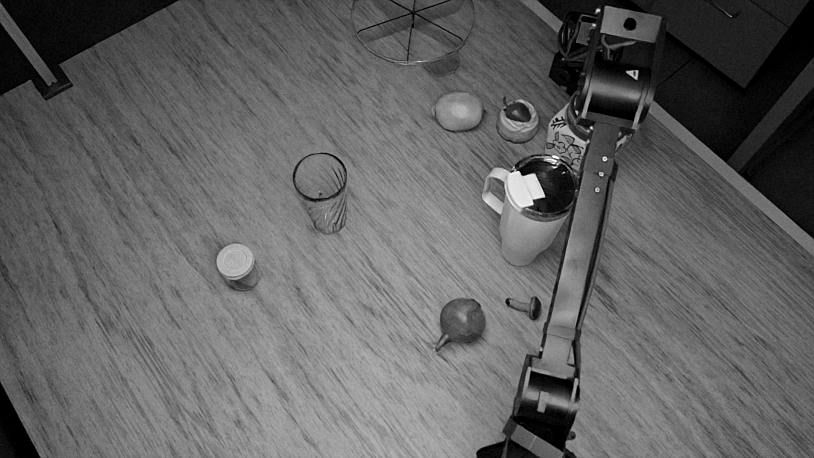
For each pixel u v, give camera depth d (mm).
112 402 1041
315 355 1076
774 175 2286
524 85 1314
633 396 1050
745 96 2432
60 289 1122
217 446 1014
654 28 812
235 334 1090
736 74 2304
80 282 1128
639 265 1148
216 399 1044
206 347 1080
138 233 1169
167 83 1311
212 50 1348
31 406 1037
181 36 1363
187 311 1107
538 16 1392
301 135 1260
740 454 1013
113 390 1049
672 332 1096
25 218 1180
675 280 1136
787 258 1155
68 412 1034
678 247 1163
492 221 1183
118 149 1244
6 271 1136
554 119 1158
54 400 1042
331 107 1288
